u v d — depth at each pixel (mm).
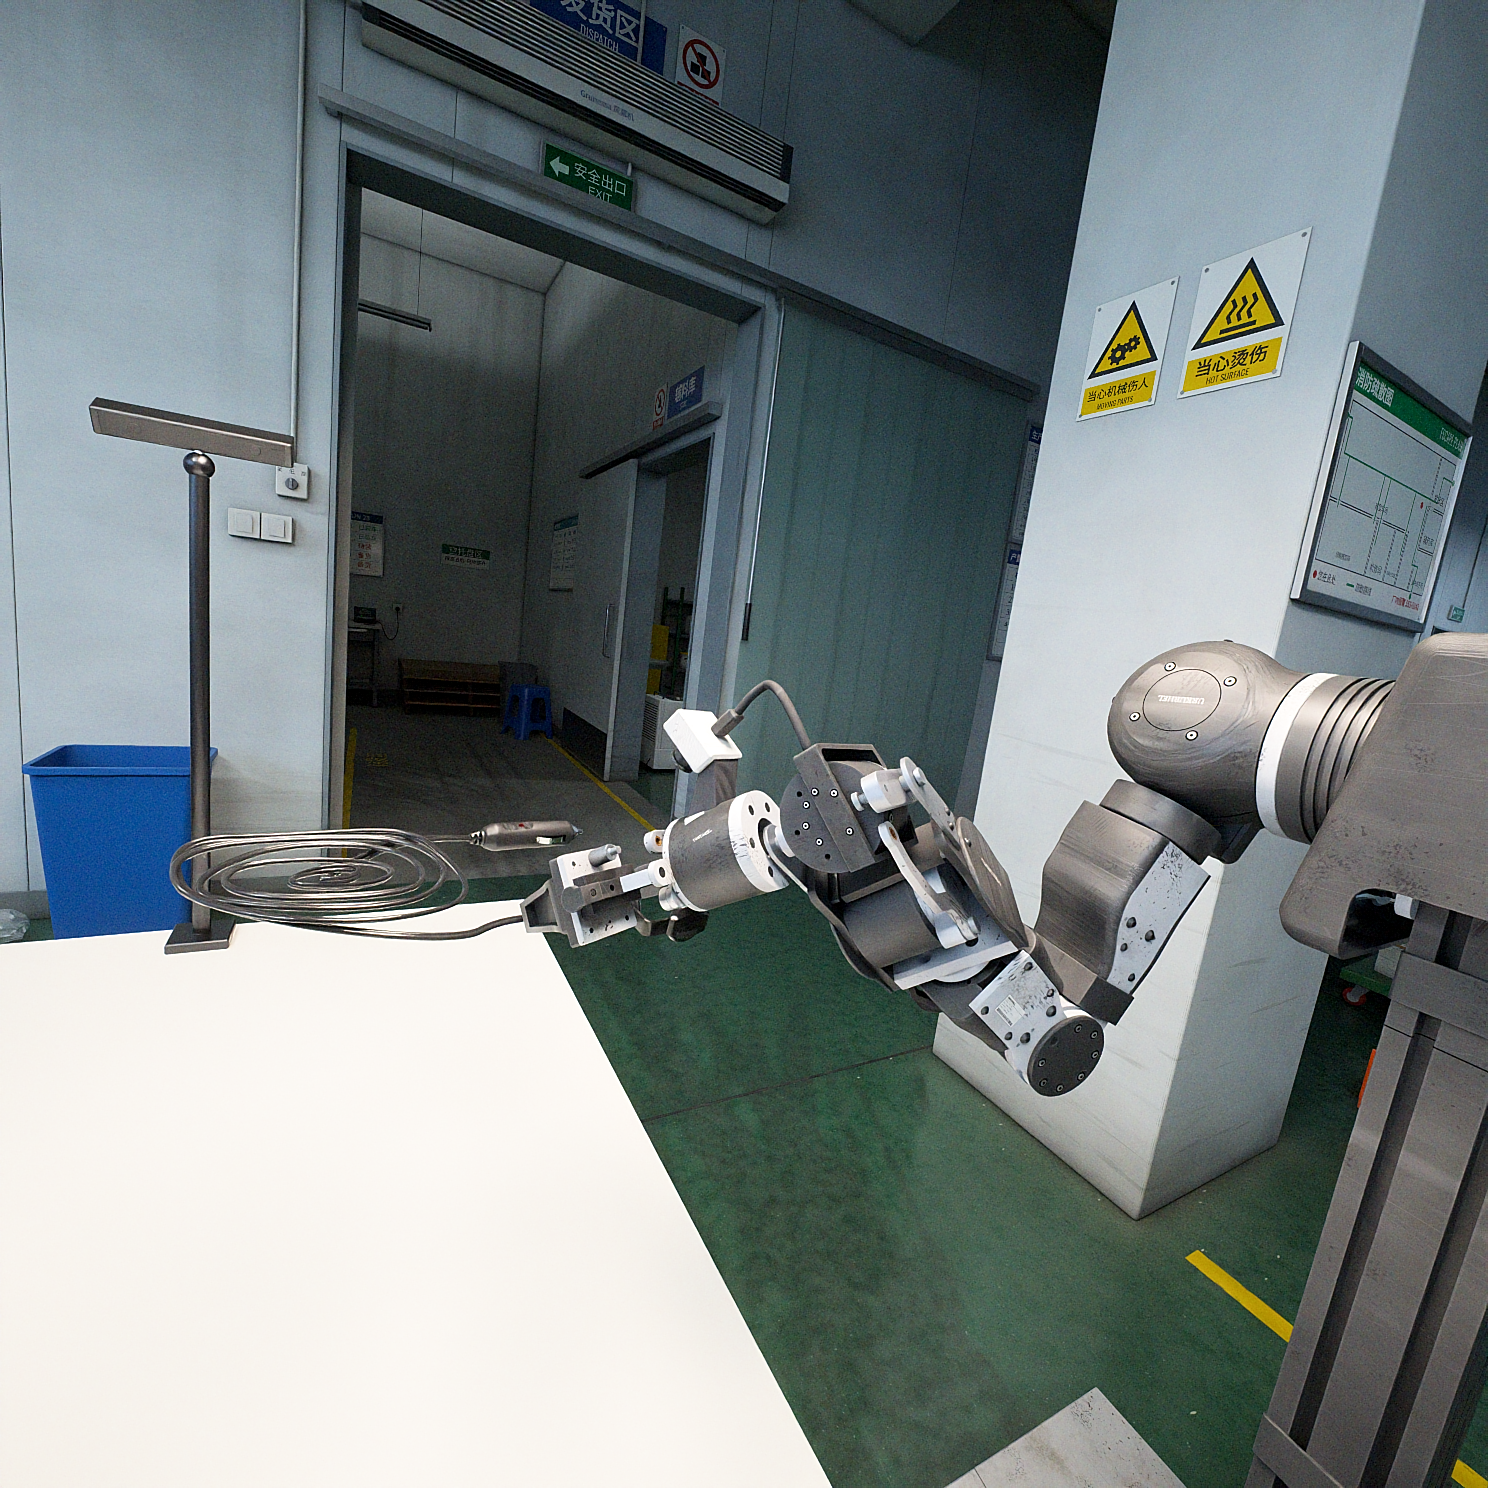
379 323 6716
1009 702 1868
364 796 3906
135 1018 662
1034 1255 1409
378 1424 365
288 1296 424
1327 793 350
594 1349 416
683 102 2471
